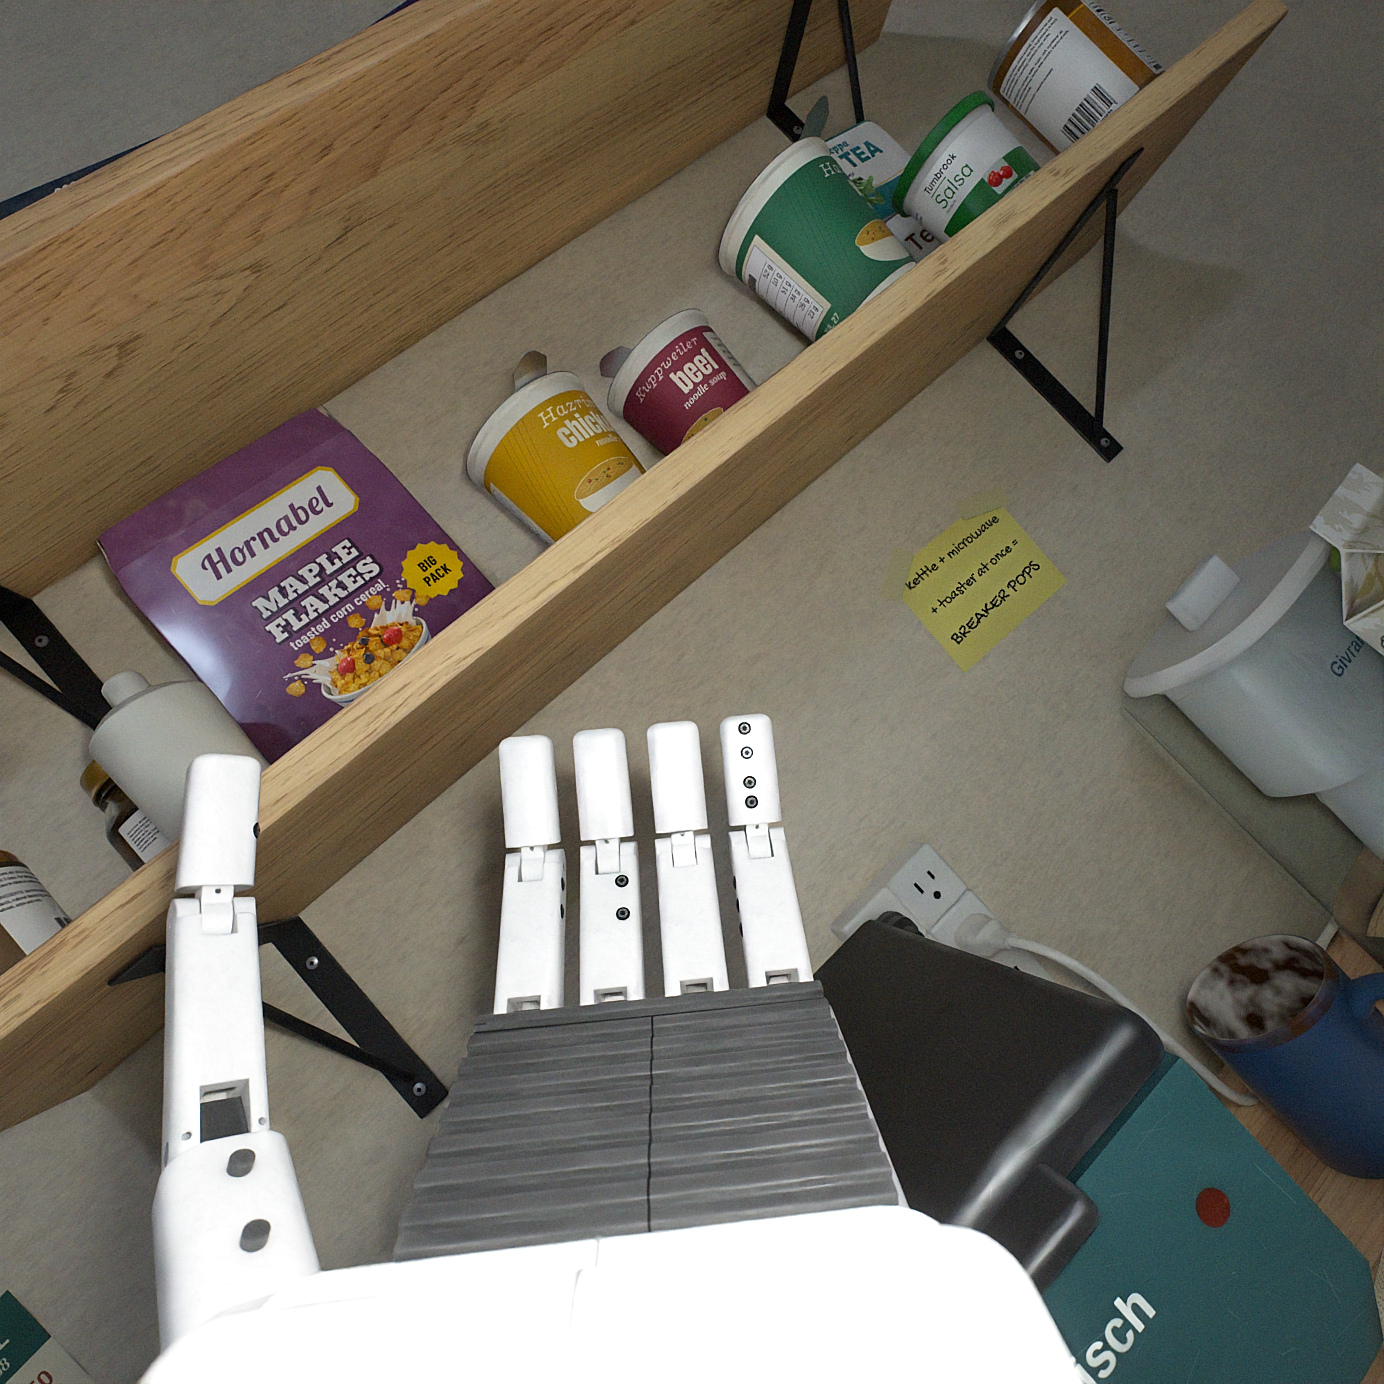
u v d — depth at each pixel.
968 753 0.593
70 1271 0.452
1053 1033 0.200
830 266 0.452
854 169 0.575
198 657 0.429
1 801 0.497
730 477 0.418
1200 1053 0.570
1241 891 0.601
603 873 0.207
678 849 0.208
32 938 0.360
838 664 0.593
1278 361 0.714
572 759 0.552
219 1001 0.148
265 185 0.413
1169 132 0.536
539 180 0.555
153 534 0.442
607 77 0.524
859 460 0.632
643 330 0.630
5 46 0.605
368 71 0.405
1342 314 0.736
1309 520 0.682
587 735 0.210
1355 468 0.426
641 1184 0.116
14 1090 0.358
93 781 0.416
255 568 0.446
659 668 0.574
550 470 0.449
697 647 0.581
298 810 0.334
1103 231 0.674
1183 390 0.692
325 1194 0.477
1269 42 0.798
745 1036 0.149
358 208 0.466
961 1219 0.174
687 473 0.379
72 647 0.519
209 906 0.162
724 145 0.679
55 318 0.390
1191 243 0.729
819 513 0.617
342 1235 0.474
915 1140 0.206
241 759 0.174
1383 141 0.791
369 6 0.658
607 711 0.562
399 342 0.584
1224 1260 0.179
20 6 0.614
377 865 0.520
